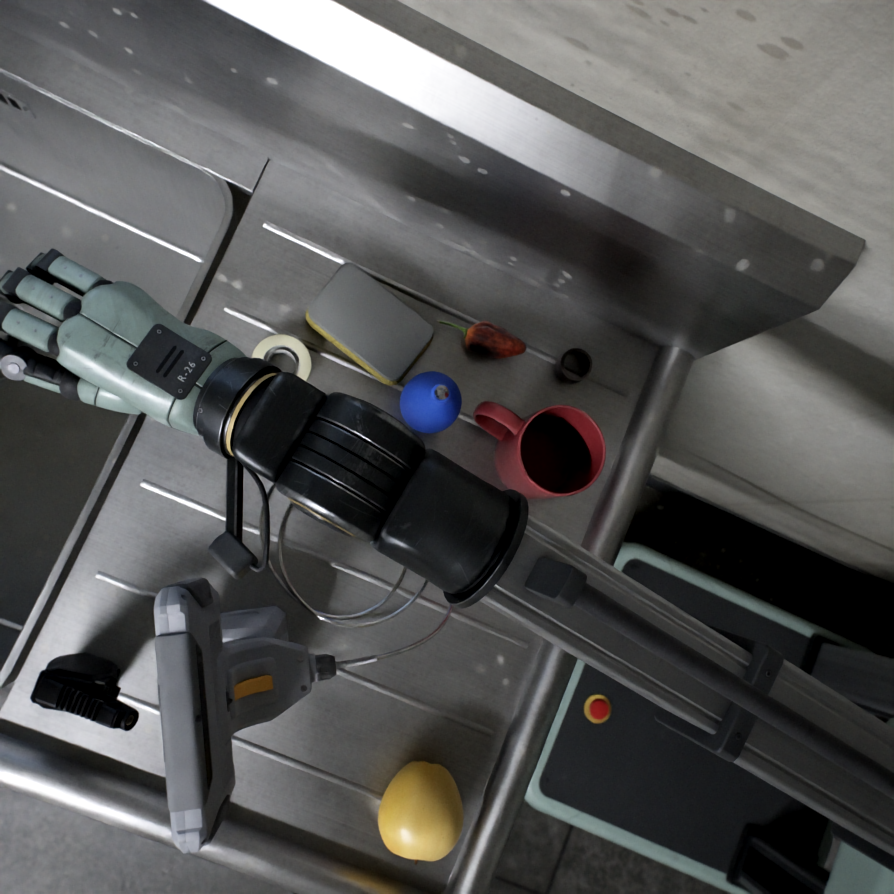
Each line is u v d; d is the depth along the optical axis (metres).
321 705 0.819
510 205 0.732
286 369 0.838
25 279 0.548
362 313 0.822
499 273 0.881
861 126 0.552
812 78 0.530
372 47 0.627
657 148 0.644
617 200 0.663
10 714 0.775
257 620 0.763
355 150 0.755
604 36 0.567
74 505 1.095
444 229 0.839
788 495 1.463
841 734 0.607
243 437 0.517
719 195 0.650
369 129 0.707
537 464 0.865
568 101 0.636
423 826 0.751
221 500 0.818
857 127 0.554
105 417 1.110
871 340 0.817
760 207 0.654
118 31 0.730
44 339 0.533
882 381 0.892
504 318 0.878
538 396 0.877
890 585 1.792
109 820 0.765
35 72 0.820
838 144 0.576
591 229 0.714
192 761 0.547
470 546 0.521
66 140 0.921
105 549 0.798
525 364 0.877
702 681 0.533
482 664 0.846
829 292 0.679
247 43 0.659
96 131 0.858
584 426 0.805
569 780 1.489
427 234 0.869
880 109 0.532
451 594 0.560
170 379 0.533
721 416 1.206
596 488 0.879
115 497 0.803
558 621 0.547
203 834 0.548
